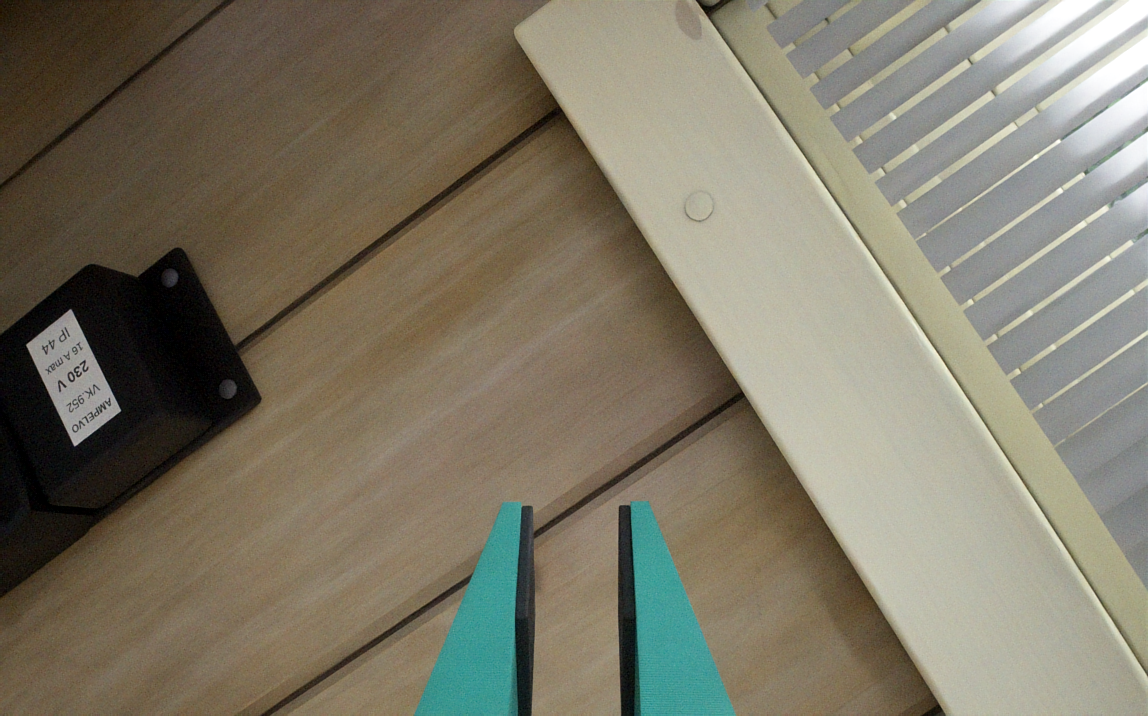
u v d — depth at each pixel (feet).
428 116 1.883
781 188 1.662
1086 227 1.513
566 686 1.748
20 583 1.967
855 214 1.712
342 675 1.833
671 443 1.769
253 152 1.949
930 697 1.632
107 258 1.995
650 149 1.711
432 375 1.842
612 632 1.740
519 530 0.895
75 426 1.824
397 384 1.853
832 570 1.677
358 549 1.843
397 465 1.841
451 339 1.840
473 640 0.803
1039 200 1.506
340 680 1.829
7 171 2.072
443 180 1.874
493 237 1.840
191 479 1.921
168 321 1.933
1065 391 1.503
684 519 1.732
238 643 1.875
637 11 1.735
